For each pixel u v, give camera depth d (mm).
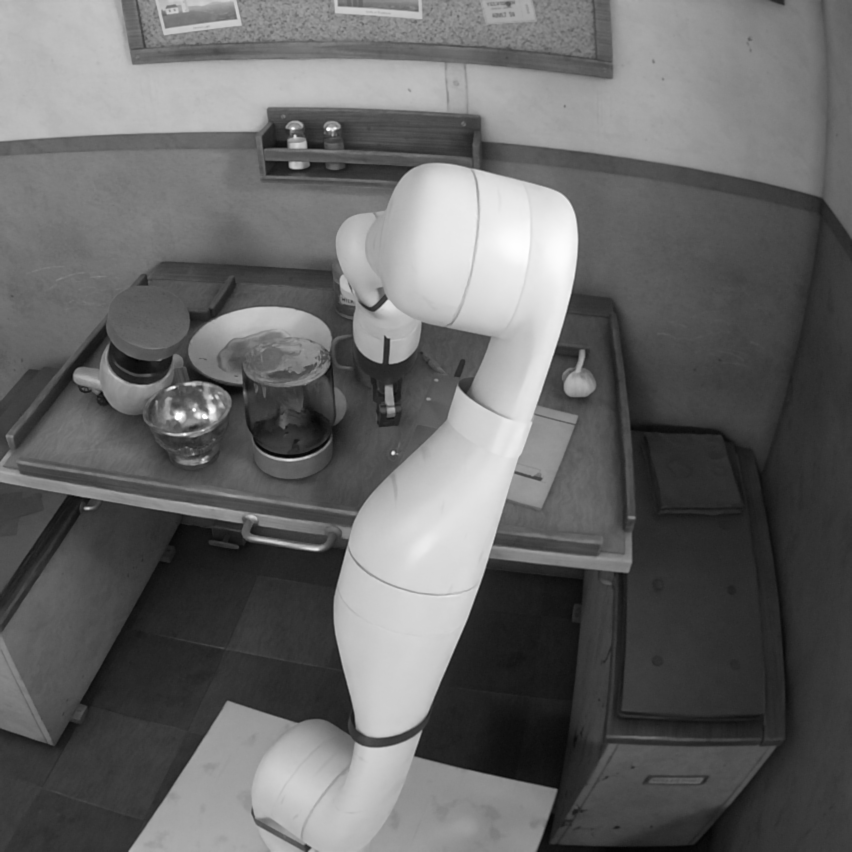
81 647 1676
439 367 1229
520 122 1230
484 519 453
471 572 468
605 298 1334
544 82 1168
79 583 1642
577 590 1704
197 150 1513
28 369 2020
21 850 1422
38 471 1177
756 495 1242
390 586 474
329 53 1281
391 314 795
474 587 480
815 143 951
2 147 1668
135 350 1081
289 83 1363
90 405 1312
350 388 1240
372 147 1361
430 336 1320
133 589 1887
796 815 711
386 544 474
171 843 847
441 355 1272
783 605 1088
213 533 2002
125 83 1482
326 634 1767
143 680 1746
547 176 1264
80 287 1816
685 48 1004
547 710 1469
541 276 395
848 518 848
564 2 1058
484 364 474
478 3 1127
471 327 432
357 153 1297
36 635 1503
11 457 1234
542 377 423
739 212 1115
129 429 1245
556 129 1207
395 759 523
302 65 1333
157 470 1158
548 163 1246
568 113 1180
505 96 1215
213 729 974
